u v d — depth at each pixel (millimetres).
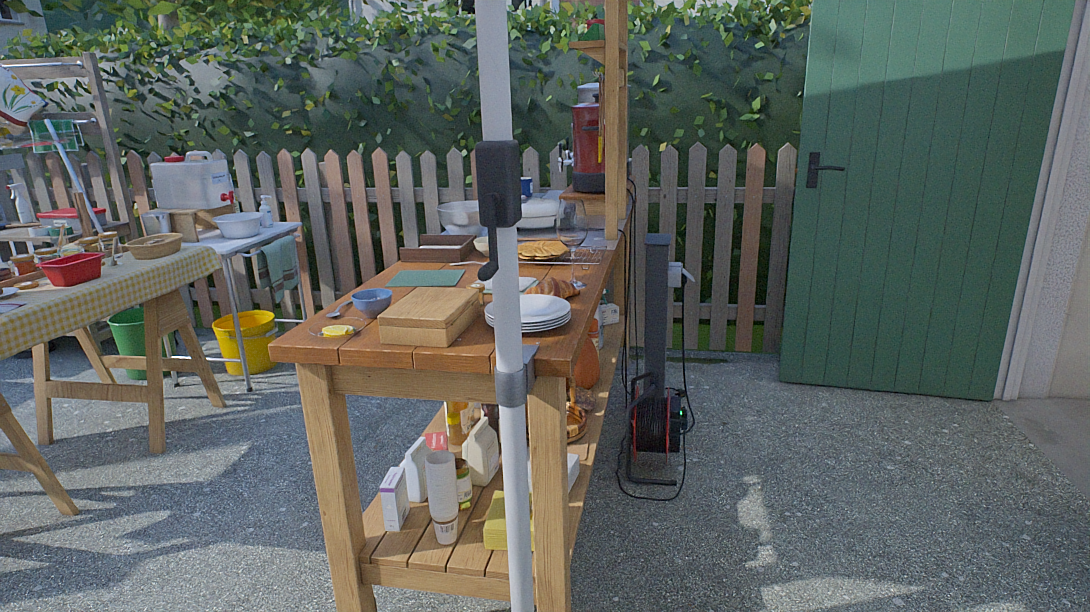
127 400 2674
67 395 2722
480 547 1615
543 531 1443
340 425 1492
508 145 1027
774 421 2767
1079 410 2779
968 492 2259
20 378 3433
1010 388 2862
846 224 2811
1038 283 2717
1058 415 2744
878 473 2383
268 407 3030
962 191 2644
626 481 2382
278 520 2225
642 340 3450
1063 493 2238
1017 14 2413
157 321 2619
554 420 1348
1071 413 2757
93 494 2404
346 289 3690
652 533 2103
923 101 2586
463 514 1742
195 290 3910
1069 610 1753
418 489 1776
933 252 2746
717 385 3109
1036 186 2565
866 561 1953
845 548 2009
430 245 2166
